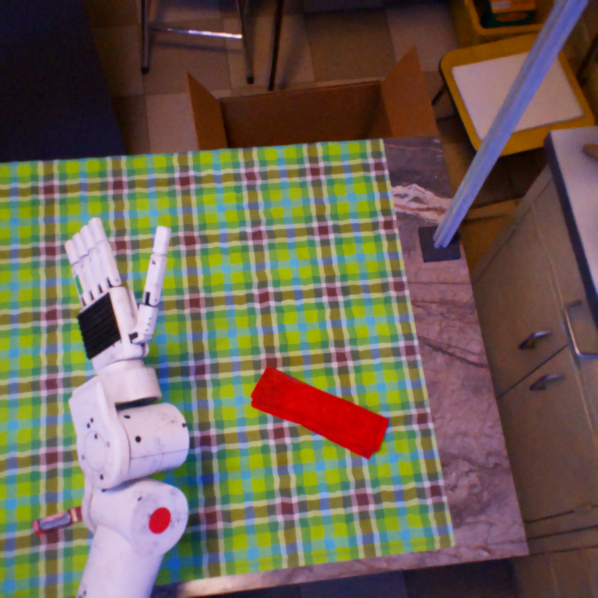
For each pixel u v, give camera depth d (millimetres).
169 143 2227
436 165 1329
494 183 2245
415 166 1326
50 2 1390
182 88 2294
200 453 1134
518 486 1695
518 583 1770
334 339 1207
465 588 1852
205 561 1083
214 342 1194
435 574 1859
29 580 1062
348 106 1997
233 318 1209
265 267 1243
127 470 822
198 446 1137
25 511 1092
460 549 1110
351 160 1321
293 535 1102
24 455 1118
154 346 1186
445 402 1184
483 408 1184
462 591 1849
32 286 1208
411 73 1810
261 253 1251
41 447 1124
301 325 1212
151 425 851
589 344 1295
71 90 1611
